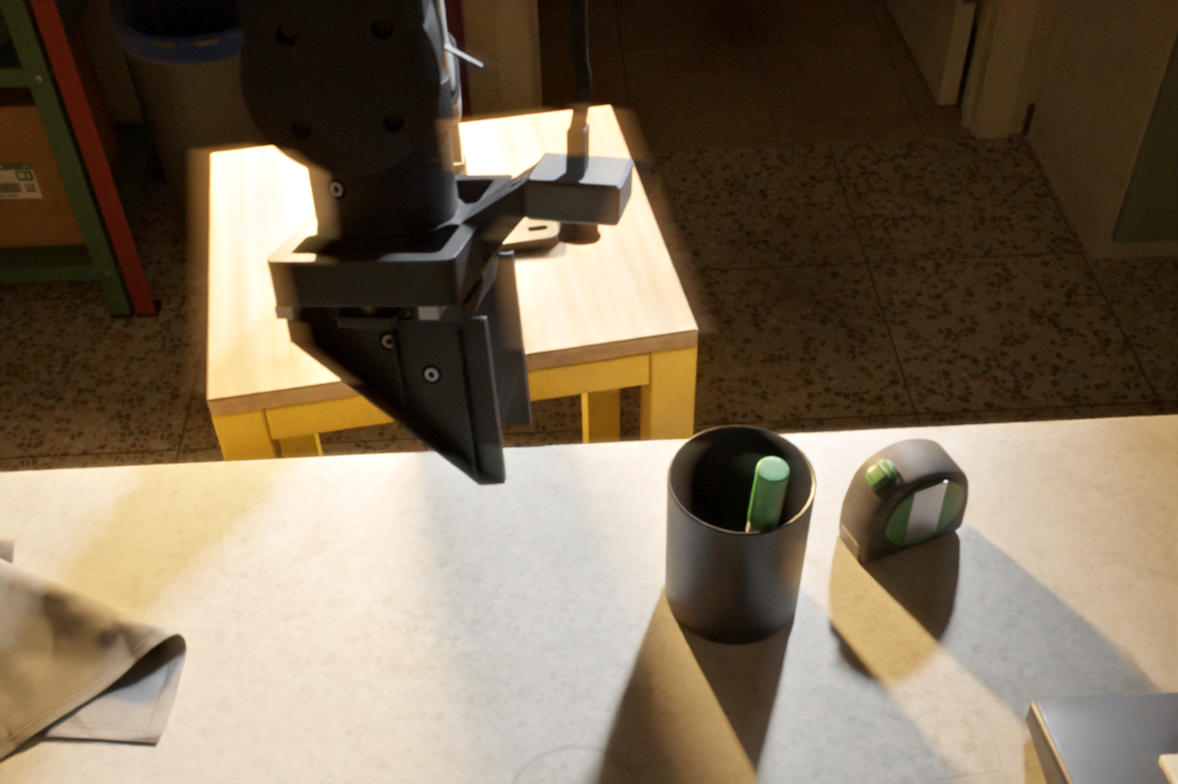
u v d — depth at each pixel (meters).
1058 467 0.863
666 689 0.747
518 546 0.823
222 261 1.013
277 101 0.404
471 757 0.718
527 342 0.940
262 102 0.404
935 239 2.507
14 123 2.167
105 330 2.360
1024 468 0.863
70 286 2.451
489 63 2.582
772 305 2.378
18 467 2.122
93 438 2.166
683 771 0.709
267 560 0.819
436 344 0.516
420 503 0.851
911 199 2.600
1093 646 0.763
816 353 2.283
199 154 2.243
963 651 0.762
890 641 0.767
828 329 2.328
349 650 0.770
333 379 0.916
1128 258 2.454
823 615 0.781
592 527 0.833
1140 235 2.344
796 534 0.714
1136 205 2.298
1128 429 0.887
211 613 0.791
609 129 1.135
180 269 2.482
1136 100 2.238
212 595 0.800
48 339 2.345
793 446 0.743
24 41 2.003
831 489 0.853
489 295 0.557
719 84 2.921
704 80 2.935
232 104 2.186
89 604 0.782
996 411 2.174
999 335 2.308
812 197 2.612
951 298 2.382
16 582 0.792
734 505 0.799
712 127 2.799
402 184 0.491
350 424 0.945
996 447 0.877
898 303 2.375
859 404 2.191
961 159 2.695
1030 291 2.392
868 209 2.580
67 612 0.780
